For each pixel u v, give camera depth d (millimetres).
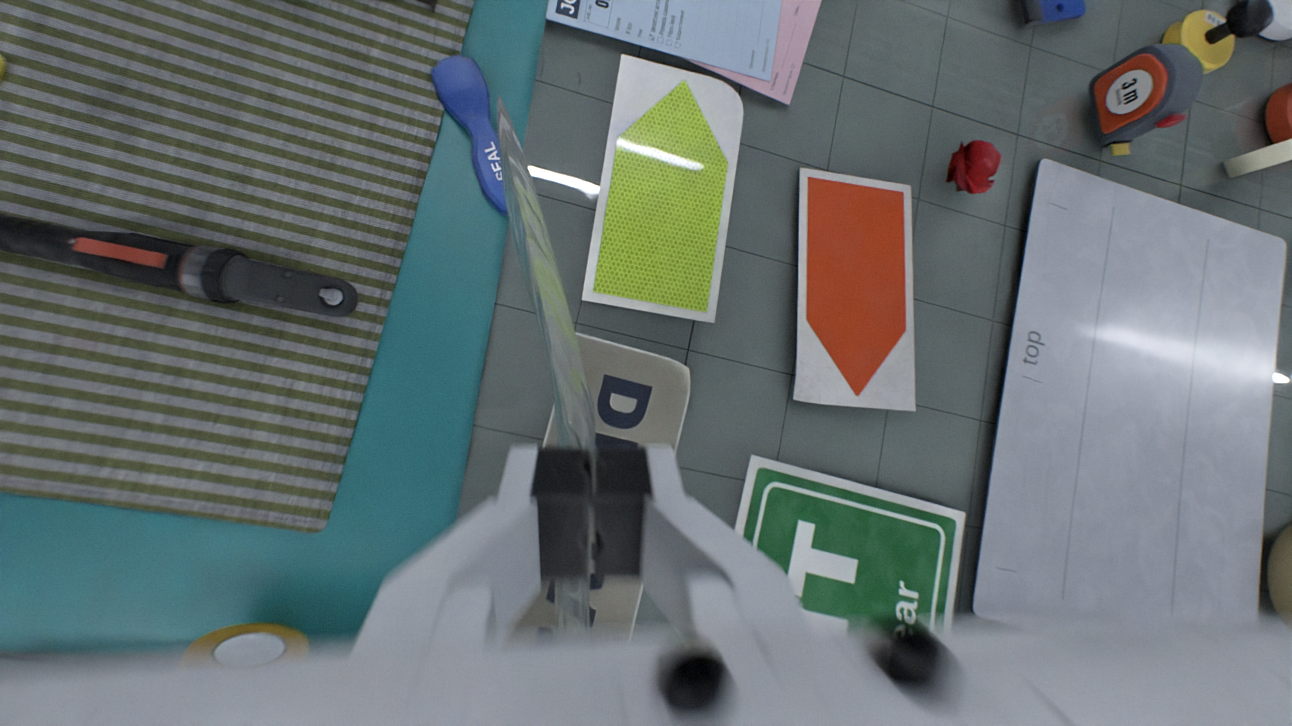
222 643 341
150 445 368
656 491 85
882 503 467
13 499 355
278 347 388
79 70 382
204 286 353
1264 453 547
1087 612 494
